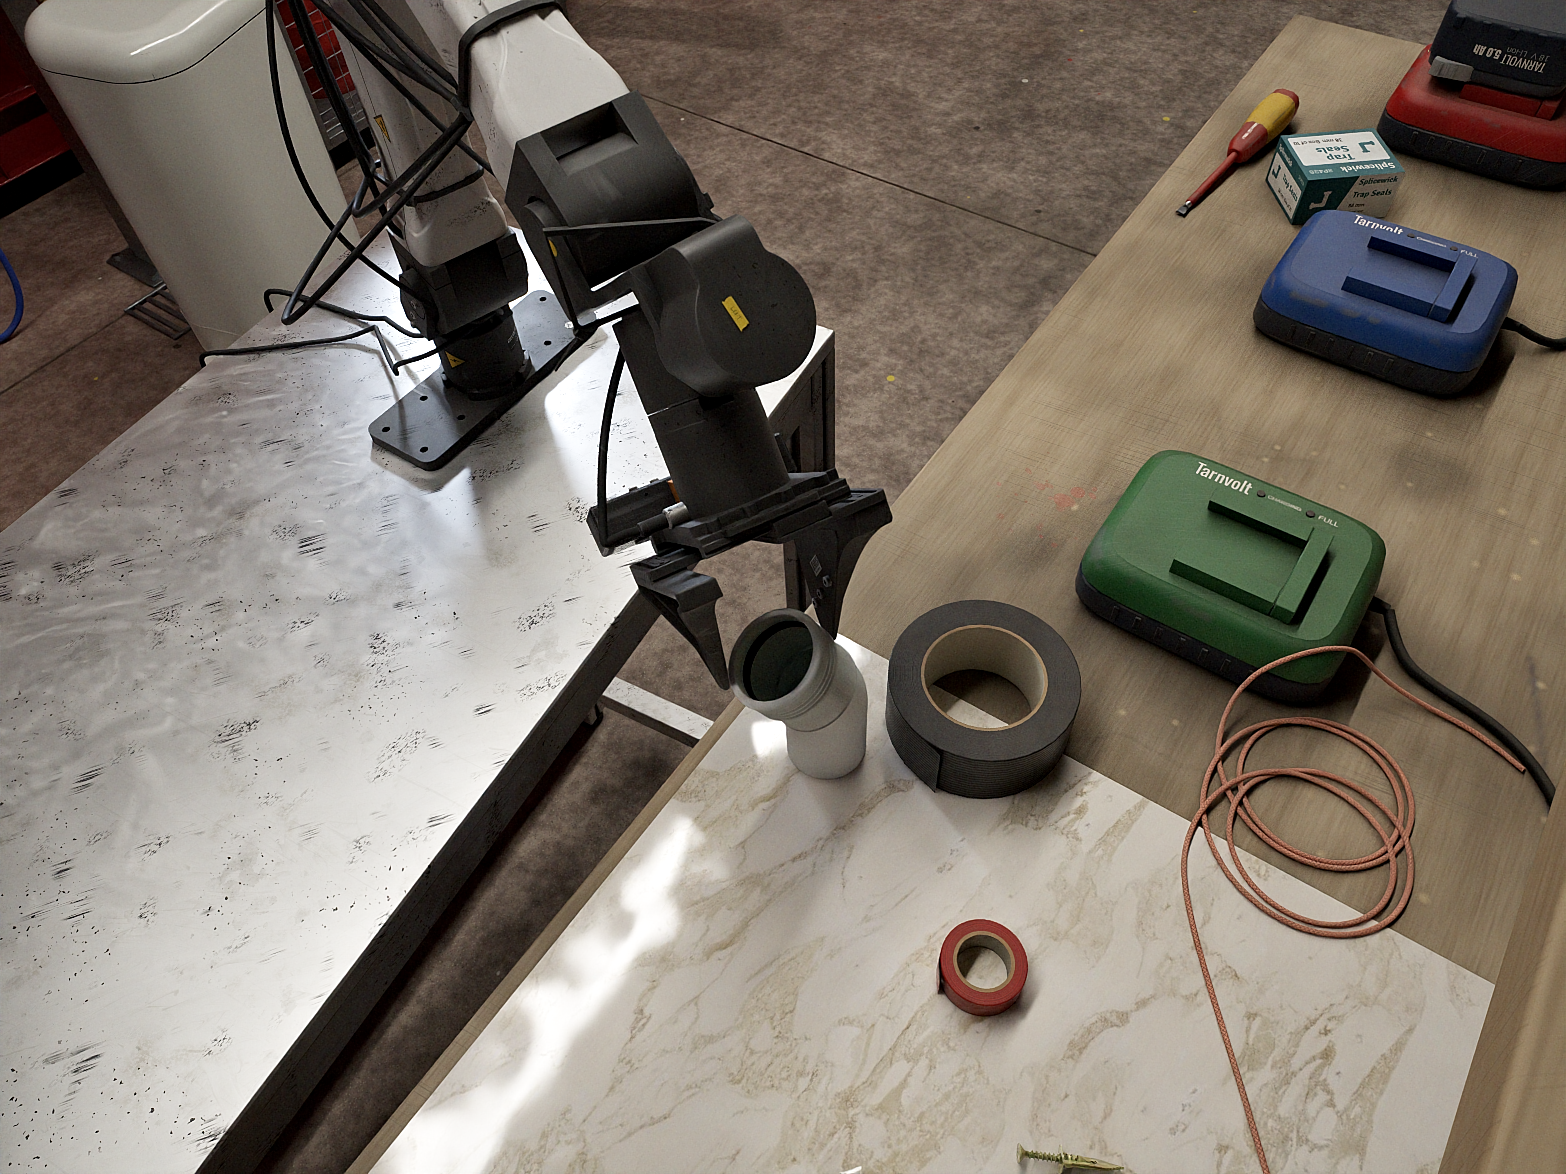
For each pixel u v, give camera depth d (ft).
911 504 2.722
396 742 2.294
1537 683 2.361
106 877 2.138
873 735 2.334
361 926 2.062
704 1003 2.015
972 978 2.026
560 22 1.714
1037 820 2.207
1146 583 2.346
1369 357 2.869
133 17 5.729
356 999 2.078
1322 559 2.301
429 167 1.867
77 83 5.787
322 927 2.063
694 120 9.223
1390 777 2.232
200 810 2.216
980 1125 1.880
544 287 3.172
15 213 8.720
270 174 6.452
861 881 2.143
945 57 9.688
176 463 2.798
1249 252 3.261
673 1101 1.919
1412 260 2.928
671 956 2.069
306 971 2.015
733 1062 1.953
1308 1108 1.880
